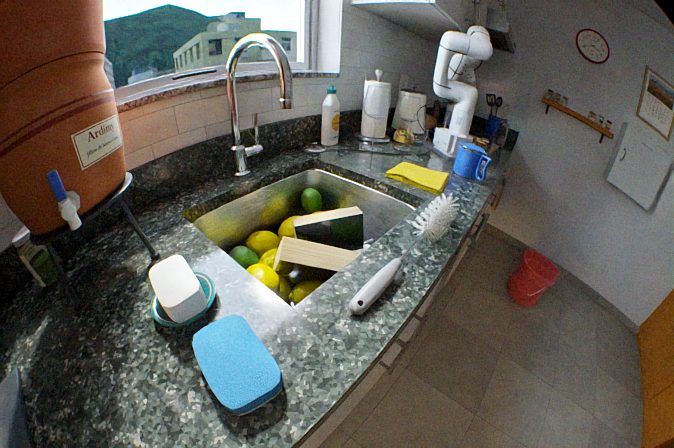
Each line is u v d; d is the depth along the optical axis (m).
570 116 1.021
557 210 1.488
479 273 1.688
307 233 0.609
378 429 0.969
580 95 0.861
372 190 0.632
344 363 0.266
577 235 1.427
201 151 0.559
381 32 0.733
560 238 1.568
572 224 1.428
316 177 0.730
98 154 0.224
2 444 0.097
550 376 1.059
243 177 0.607
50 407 0.176
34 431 0.143
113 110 0.232
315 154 0.737
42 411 0.167
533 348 1.212
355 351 0.277
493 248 1.923
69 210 0.192
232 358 0.234
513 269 1.735
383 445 0.915
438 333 1.328
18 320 0.254
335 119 0.753
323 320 0.307
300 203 0.761
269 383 0.218
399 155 0.774
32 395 0.176
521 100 1.244
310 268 0.477
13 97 0.084
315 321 0.306
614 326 1.246
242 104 0.576
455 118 0.750
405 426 0.972
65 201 0.184
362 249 0.720
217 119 0.551
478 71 1.336
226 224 0.594
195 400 0.226
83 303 0.302
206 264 0.373
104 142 0.227
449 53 0.543
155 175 0.498
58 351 0.235
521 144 1.457
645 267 0.944
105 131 0.223
